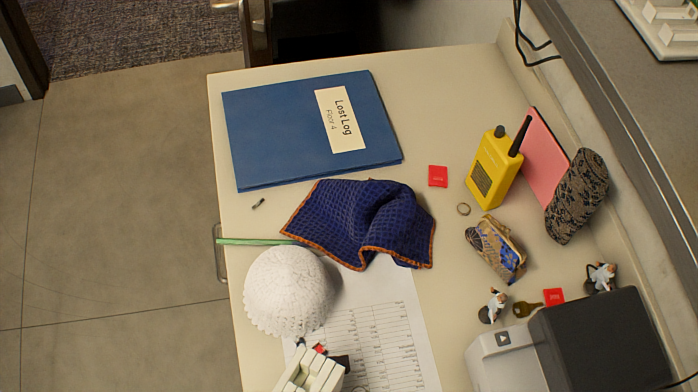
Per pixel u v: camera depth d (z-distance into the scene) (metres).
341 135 0.818
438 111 0.870
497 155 0.687
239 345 0.659
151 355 1.571
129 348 1.578
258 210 0.761
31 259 1.714
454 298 0.702
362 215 0.716
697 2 0.372
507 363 0.591
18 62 1.902
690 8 0.366
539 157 0.757
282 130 0.819
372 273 0.717
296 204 0.769
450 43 1.221
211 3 0.956
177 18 2.361
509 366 0.589
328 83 0.873
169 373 1.546
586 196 0.647
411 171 0.806
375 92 0.867
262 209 0.762
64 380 1.509
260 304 0.633
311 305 0.636
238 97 0.851
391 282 0.711
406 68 0.918
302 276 0.634
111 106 2.076
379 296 0.700
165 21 2.350
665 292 0.628
